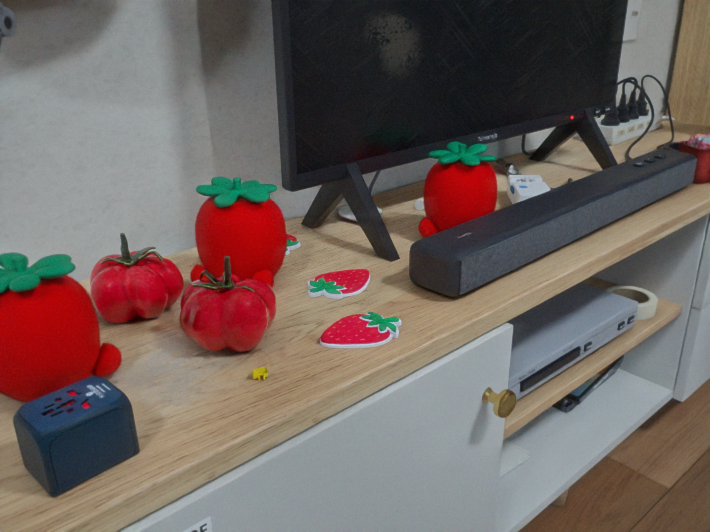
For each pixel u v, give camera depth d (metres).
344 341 0.642
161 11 0.807
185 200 0.902
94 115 0.789
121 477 0.479
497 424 0.777
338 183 0.871
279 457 0.545
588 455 1.071
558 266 0.812
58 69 0.748
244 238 0.718
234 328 0.609
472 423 0.738
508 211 0.831
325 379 0.592
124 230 0.855
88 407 0.471
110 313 0.676
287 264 0.831
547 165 1.241
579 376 0.971
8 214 0.756
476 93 0.970
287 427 0.549
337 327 0.669
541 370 0.927
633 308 1.069
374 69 0.832
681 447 1.267
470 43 0.931
